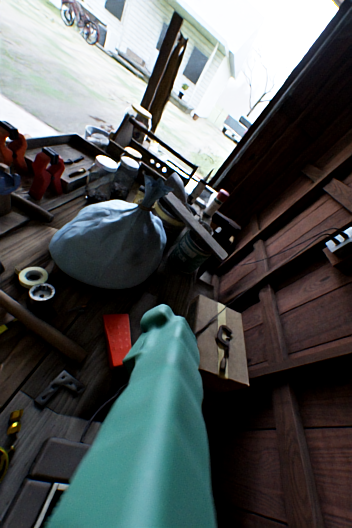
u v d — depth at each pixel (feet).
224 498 2.542
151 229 1.705
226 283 6.194
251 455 2.569
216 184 6.711
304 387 2.506
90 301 1.770
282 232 5.138
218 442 3.099
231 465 2.714
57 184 2.116
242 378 2.562
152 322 0.291
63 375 1.259
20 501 0.779
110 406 1.298
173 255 2.466
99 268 1.530
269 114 5.256
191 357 0.222
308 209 4.745
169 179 2.728
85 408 1.226
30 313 1.297
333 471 1.863
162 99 4.549
